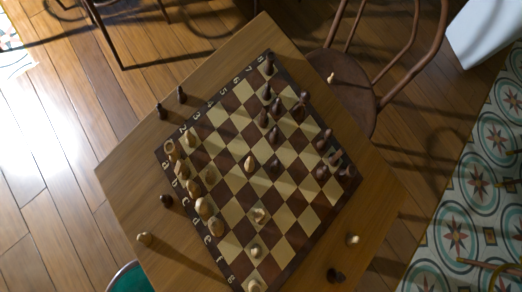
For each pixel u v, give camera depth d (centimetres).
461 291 126.5
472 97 168.5
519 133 164.3
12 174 116.4
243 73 62.4
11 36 138.8
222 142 56.8
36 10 146.2
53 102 130.1
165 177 54.5
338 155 53.7
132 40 147.7
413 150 148.8
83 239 112.2
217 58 64.7
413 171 144.5
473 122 161.8
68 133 126.2
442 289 125.6
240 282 48.8
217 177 54.4
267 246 51.5
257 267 50.1
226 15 160.6
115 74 139.8
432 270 128.1
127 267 72.5
